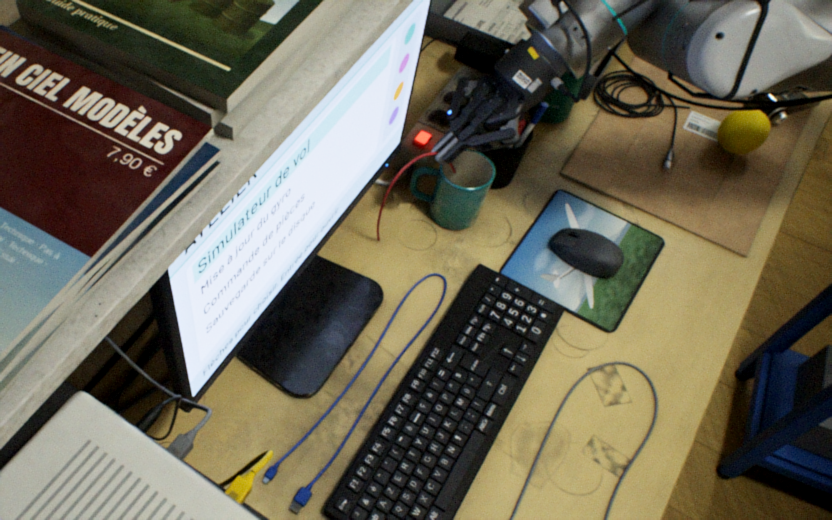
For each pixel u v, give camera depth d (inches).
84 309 17.27
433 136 46.44
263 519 20.81
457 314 40.53
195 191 18.83
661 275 42.65
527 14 36.32
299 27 20.45
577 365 39.63
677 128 48.60
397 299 41.95
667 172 46.57
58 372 16.65
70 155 18.30
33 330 16.09
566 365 39.64
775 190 45.96
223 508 19.62
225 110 19.23
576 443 37.31
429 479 35.53
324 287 41.81
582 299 41.69
